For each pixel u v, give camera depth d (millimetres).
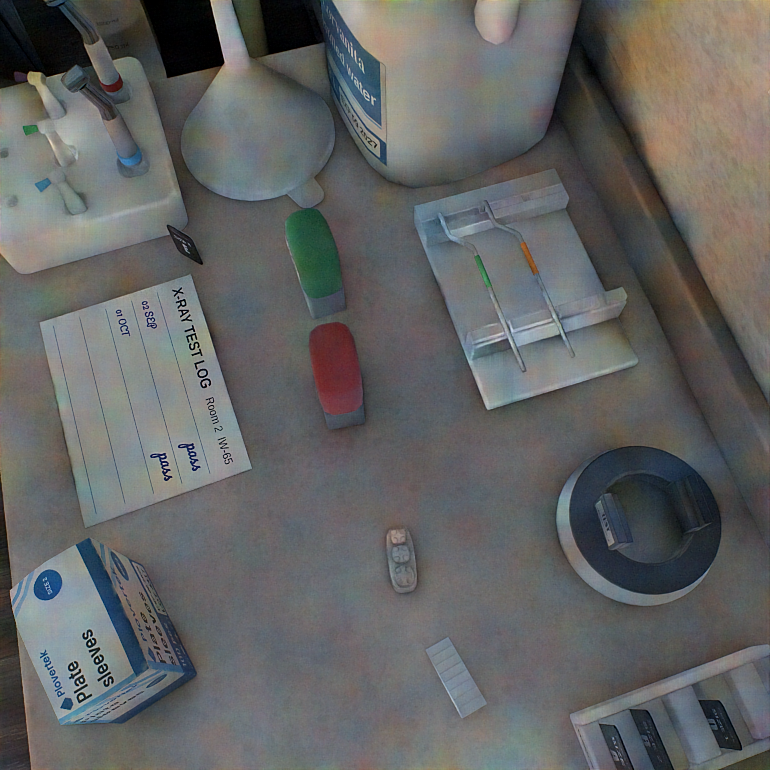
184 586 450
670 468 450
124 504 468
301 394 495
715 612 441
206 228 545
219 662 434
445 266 522
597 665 431
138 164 517
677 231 481
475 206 526
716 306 461
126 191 514
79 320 516
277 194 551
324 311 509
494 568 452
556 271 519
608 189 530
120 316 517
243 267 532
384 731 419
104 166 522
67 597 366
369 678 429
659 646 434
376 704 424
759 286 419
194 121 553
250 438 484
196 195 556
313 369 434
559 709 422
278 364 504
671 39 437
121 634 359
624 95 506
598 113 518
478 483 472
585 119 535
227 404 492
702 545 433
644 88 479
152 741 418
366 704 424
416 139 502
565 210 538
